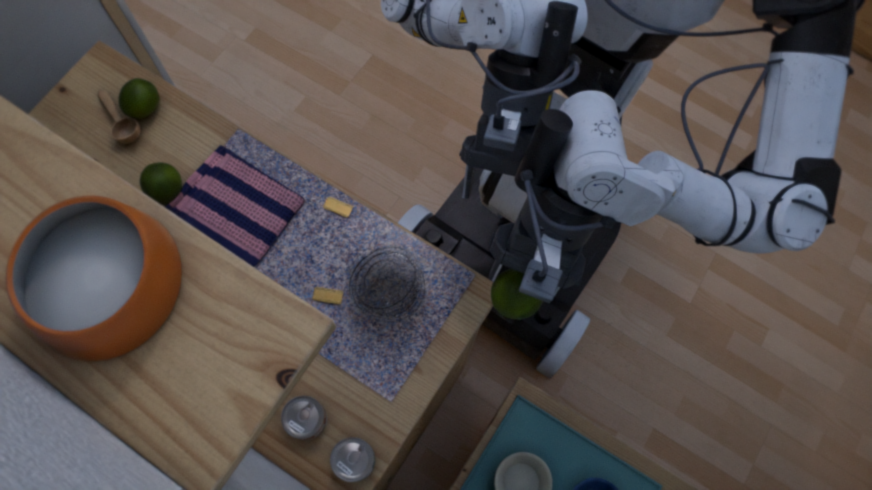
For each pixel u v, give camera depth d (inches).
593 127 26.53
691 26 31.78
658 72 87.50
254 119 83.95
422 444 71.26
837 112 28.67
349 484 40.08
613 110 27.61
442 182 81.50
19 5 46.75
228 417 19.86
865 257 79.33
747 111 85.84
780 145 29.42
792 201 28.12
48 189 22.22
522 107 31.49
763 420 72.60
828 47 27.66
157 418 19.80
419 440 71.40
